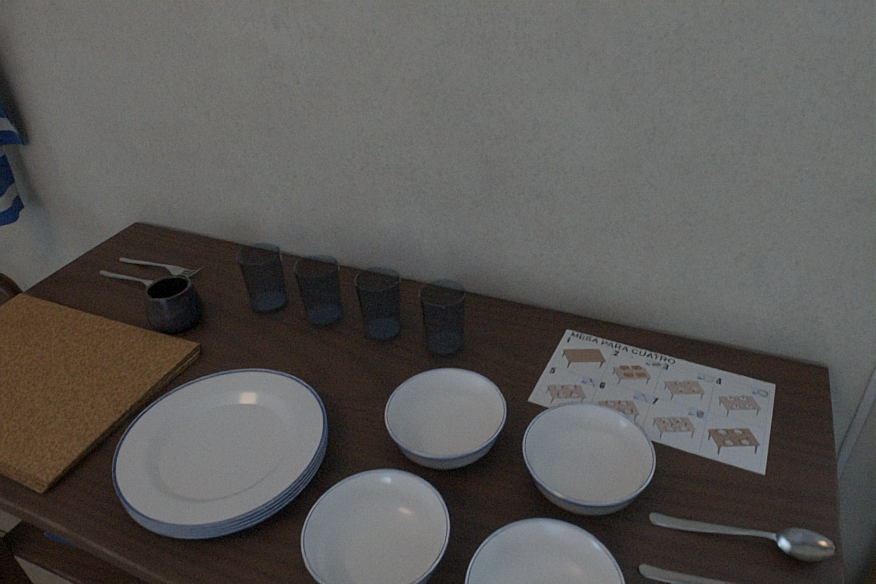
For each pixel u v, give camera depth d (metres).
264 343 0.969
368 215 1.092
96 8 1.084
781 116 0.773
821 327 0.890
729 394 0.861
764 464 0.758
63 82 1.207
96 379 0.878
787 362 0.915
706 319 0.951
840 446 0.975
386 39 0.916
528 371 0.906
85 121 1.237
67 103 1.232
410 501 0.696
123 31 1.087
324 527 0.666
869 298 0.843
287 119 1.052
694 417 0.827
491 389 0.810
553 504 0.718
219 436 0.783
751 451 0.776
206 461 0.749
